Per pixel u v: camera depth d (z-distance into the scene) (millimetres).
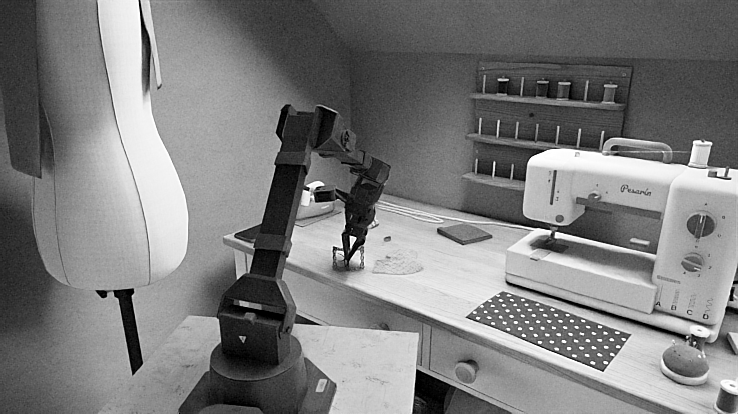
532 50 1337
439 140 1601
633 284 946
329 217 1532
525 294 1075
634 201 936
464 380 964
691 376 787
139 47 818
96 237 821
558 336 922
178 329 913
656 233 1275
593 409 852
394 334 901
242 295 689
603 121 1273
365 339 885
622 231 1325
